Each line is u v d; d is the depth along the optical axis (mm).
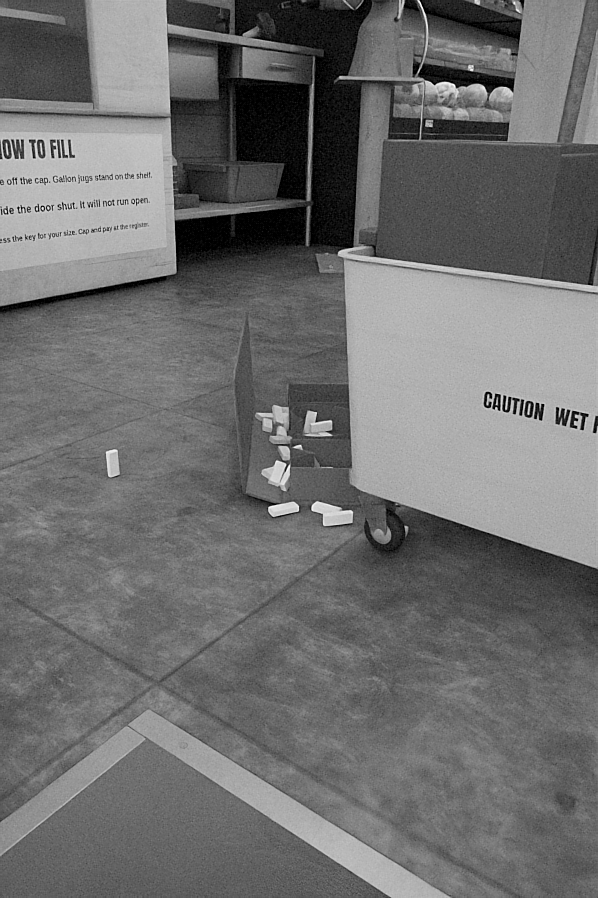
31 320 2284
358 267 910
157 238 2807
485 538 1121
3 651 858
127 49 2495
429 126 3808
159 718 759
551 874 615
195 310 2457
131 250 2720
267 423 1467
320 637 894
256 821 650
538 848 637
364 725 764
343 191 3745
